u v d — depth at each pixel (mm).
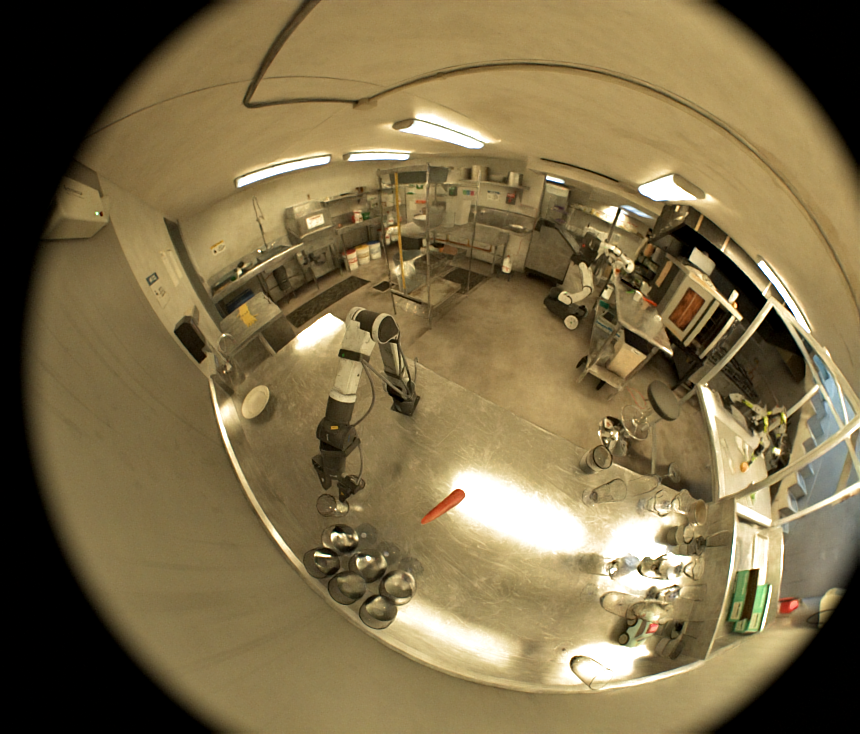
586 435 1638
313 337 929
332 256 3330
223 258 1486
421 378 818
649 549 365
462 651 187
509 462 622
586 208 4513
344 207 2989
